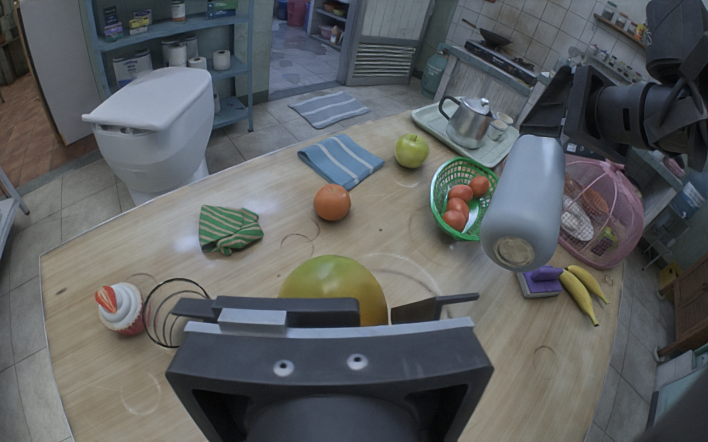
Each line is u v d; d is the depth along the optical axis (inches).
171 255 14.48
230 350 2.87
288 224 18.04
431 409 3.75
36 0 27.32
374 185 22.30
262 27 66.61
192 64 50.49
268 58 74.81
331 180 21.50
